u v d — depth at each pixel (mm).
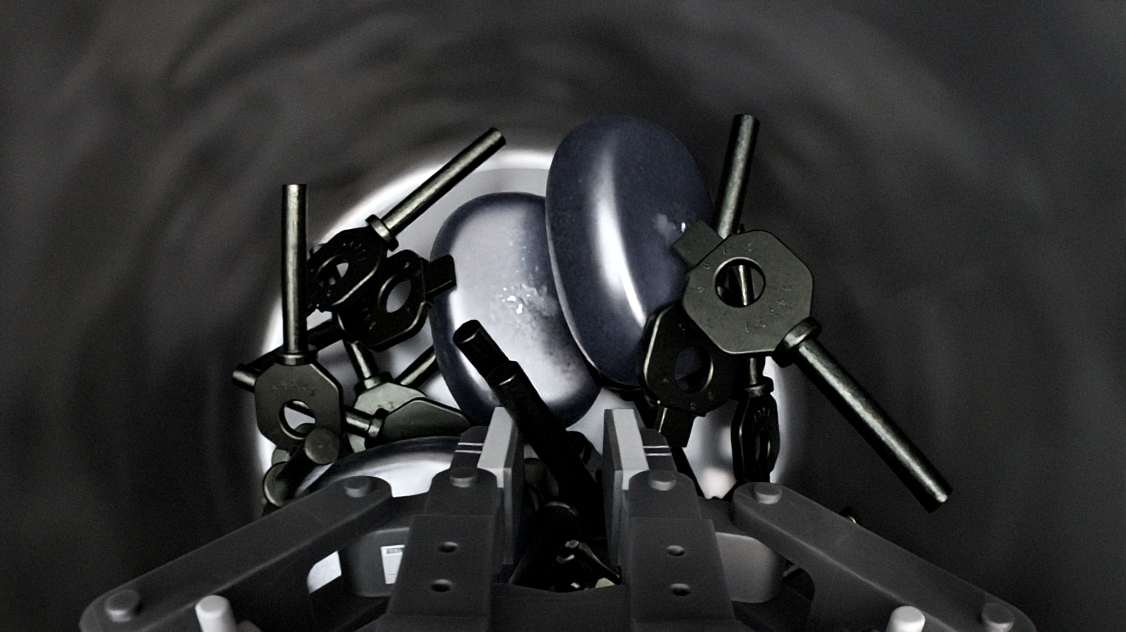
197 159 160
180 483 173
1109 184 87
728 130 187
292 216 173
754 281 227
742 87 168
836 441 192
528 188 234
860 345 180
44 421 124
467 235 190
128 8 111
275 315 225
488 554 81
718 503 115
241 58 147
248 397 218
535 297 193
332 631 95
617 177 164
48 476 122
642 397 195
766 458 203
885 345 168
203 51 136
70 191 124
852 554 87
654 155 175
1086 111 87
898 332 161
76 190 125
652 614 69
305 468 127
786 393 221
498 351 155
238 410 213
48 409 126
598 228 161
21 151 108
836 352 194
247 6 134
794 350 140
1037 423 109
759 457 205
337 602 103
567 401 190
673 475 112
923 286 147
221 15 131
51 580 114
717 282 157
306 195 175
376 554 104
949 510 132
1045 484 103
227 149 167
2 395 113
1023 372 114
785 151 175
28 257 117
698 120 192
